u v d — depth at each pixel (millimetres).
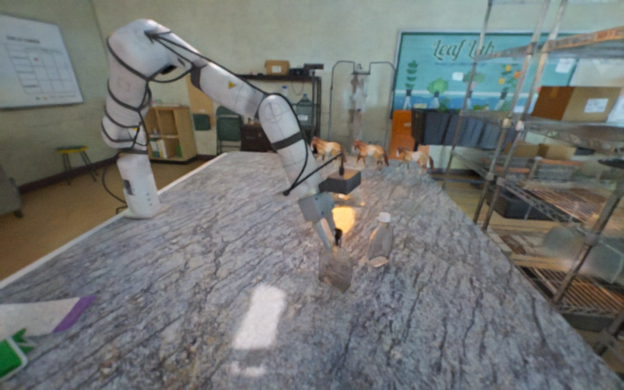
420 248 786
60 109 3466
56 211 2722
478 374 445
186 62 534
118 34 472
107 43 486
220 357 461
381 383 427
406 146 3940
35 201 2928
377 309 568
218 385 419
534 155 1822
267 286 624
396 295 607
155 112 4302
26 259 1998
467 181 3401
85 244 764
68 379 422
